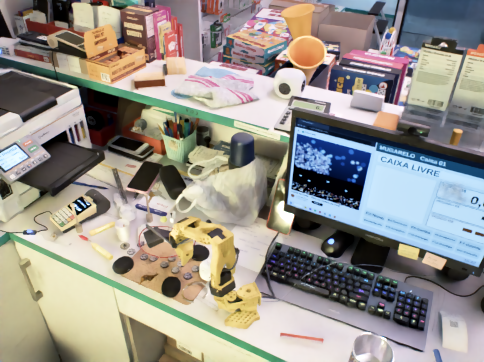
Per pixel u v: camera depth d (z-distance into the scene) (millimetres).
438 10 6032
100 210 1435
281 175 1399
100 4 1743
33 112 1369
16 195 1409
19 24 1854
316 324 1127
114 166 1633
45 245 1336
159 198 1506
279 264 1249
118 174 1596
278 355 1057
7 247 1414
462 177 1032
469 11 6016
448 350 1073
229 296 1099
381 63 1665
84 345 1625
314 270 1232
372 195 1174
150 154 1685
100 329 1482
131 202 1500
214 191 1400
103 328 1466
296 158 1225
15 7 1952
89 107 1892
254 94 1439
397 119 1319
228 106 1415
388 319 1130
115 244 1342
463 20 5695
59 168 1423
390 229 1205
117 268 1226
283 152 1687
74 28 1754
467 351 1072
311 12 1813
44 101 1404
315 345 1079
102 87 1544
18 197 1422
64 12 1763
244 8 3322
